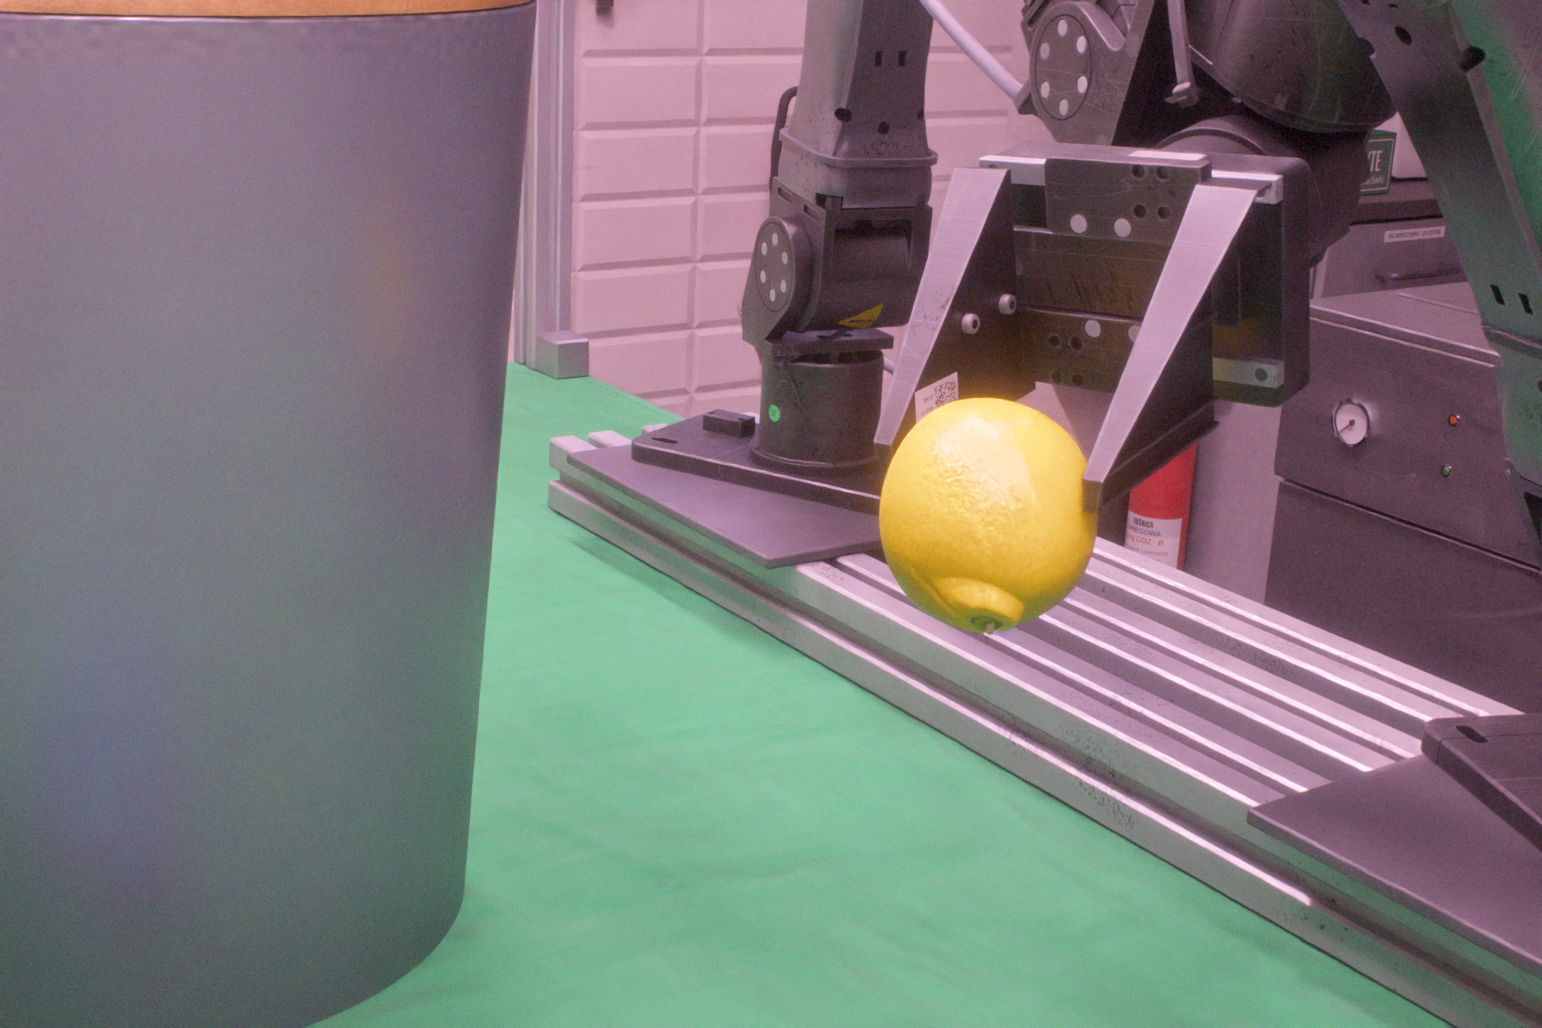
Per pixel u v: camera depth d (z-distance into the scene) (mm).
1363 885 658
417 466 573
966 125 3184
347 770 586
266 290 517
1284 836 664
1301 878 690
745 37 2910
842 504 975
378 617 577
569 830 739
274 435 532
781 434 993
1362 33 547
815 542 924
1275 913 693
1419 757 723
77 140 485
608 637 925
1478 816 678
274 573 547
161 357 510
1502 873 639
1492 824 673
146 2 478
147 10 479
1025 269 627
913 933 679
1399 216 3240
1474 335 1753
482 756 797
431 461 578
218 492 530
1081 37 707
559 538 1057
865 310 956
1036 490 545
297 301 523
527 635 923
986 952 669
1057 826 761
